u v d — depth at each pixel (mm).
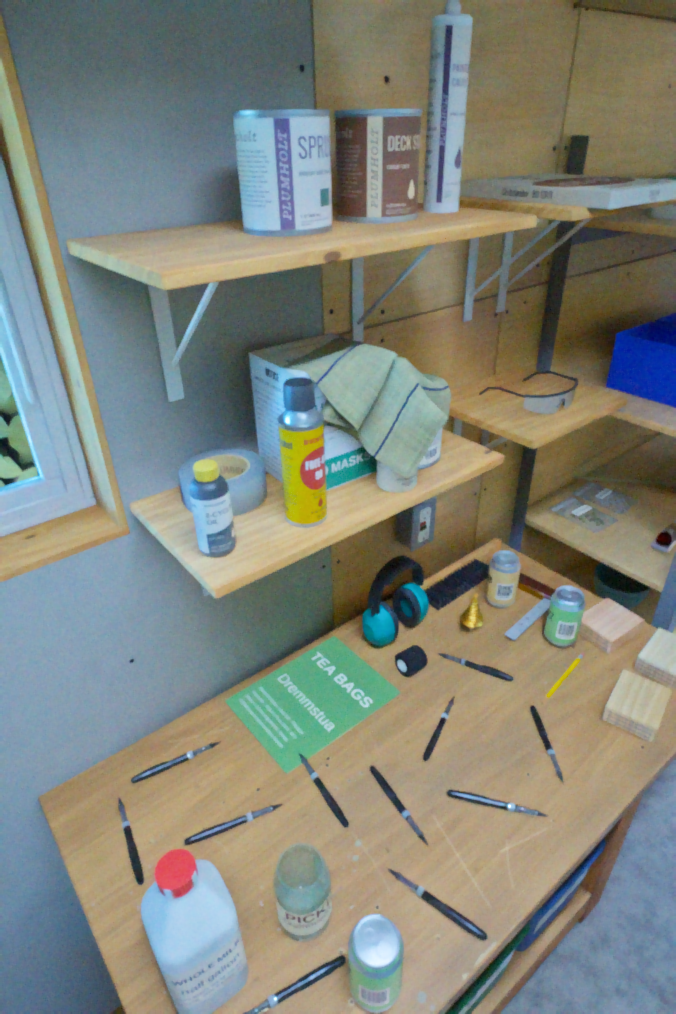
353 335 1041
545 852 922
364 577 1349
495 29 974
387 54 876
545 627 1289
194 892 673
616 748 1072
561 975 1555
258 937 833
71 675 972
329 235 704
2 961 1136
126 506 910
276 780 1032
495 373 1343
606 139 1254
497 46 990
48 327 833
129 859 925
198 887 677
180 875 660
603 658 1251
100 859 925
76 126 679
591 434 1742
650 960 1579
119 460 873
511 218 797
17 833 1035
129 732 1100
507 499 1598
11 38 614
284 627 1248
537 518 1620
